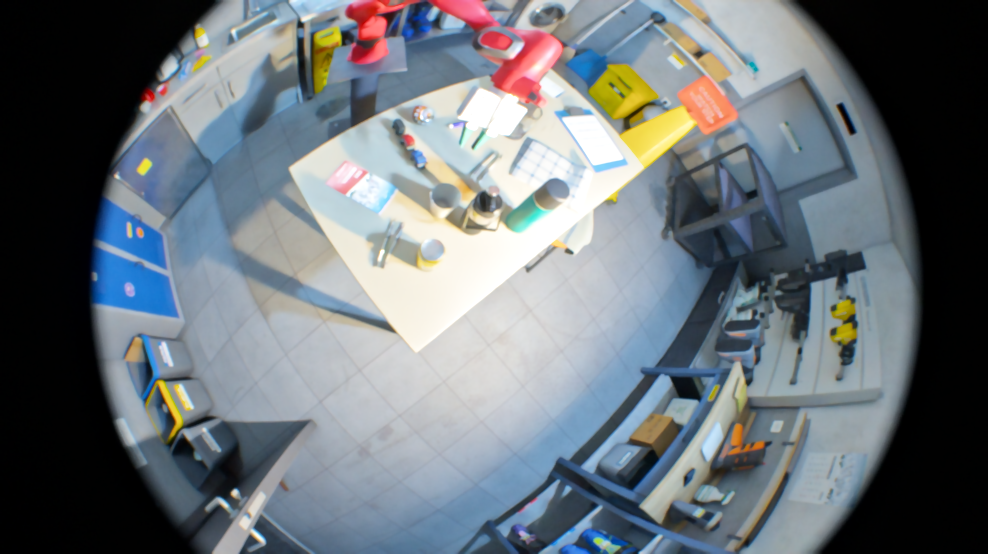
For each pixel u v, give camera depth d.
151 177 0.394
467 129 0.582
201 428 0.613
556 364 1.705
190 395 0.668
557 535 1.402
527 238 0.912
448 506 1.335
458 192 0.766
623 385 1.859
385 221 0.769
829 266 1.144
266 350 1.139
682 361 1.776
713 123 0.926
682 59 1.511
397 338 1.425
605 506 1.064
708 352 1.743
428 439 1.388
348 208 0.734
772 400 1.087
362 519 1.120
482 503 1.407
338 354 1.301
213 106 0.588
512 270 0.879
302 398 1.179
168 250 0.803
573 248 1.310
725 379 1.215
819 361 0.854
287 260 1.256
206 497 0.382
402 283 0.765
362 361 1.342
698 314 2.094
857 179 0.614
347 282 1.372
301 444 0.864
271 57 0.682
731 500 0.799
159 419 0.367
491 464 1.476
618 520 1.098
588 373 1.773
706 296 2.196
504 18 1.693
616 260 1.979
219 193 1.056
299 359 1.213
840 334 0.577
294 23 0.558
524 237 0.909
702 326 1.923
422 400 1.417
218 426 0.797
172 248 0.829
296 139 1.314
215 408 0.882
